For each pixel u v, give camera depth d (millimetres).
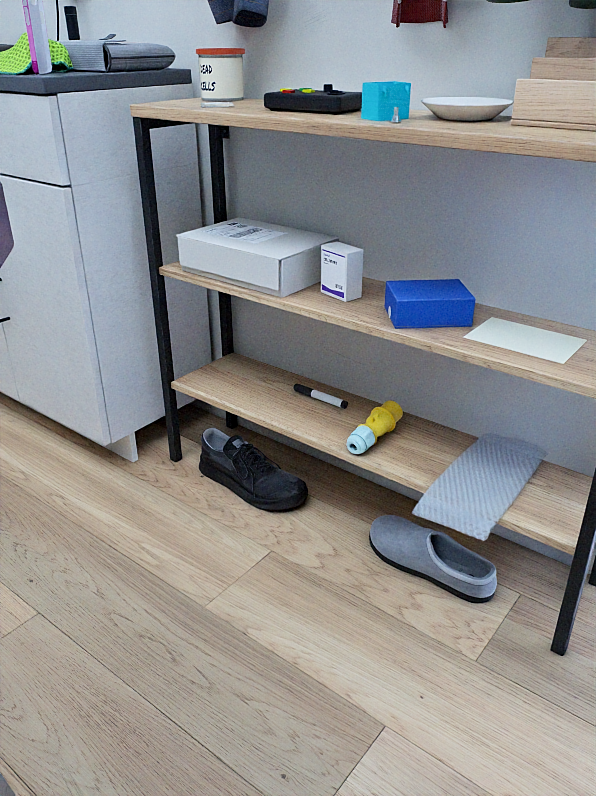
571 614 1080
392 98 1004
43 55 1286
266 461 1522
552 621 1191
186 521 1439
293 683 1080
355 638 1160
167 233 1511
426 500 1482
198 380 1546
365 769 953
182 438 1734
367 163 1276
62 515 1460
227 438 1586
